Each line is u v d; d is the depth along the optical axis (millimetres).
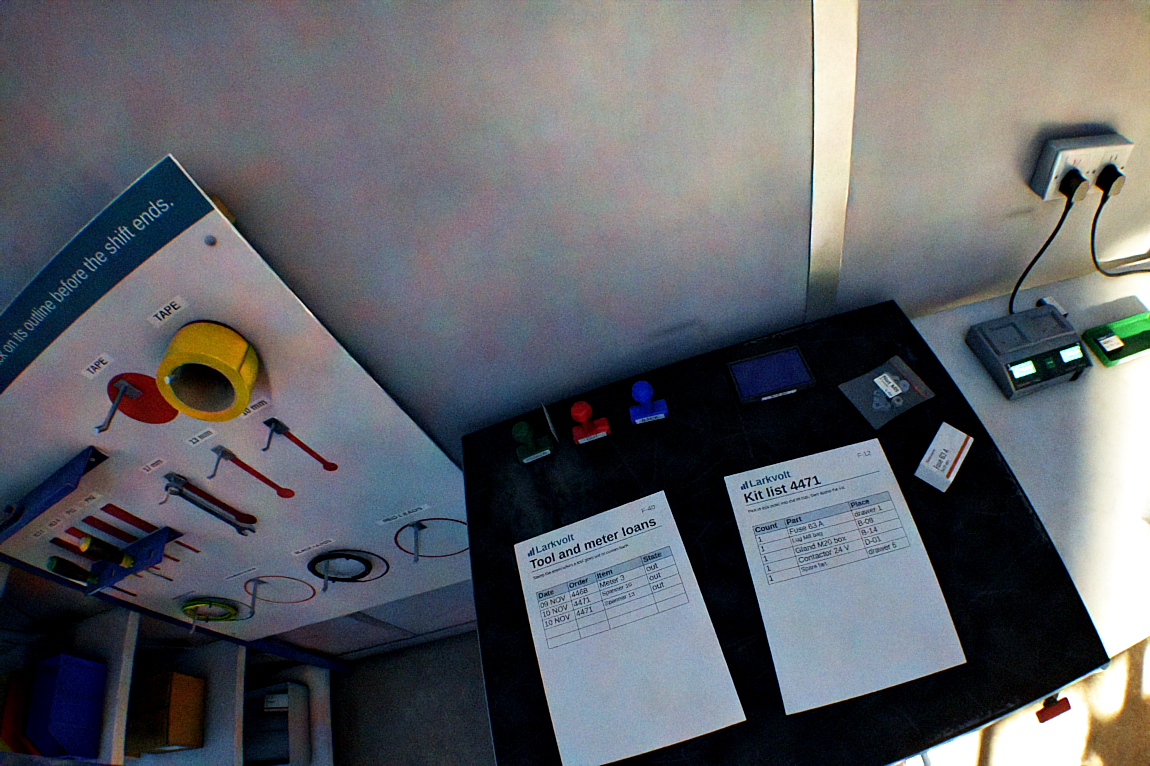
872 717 473
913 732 455
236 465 653
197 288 414
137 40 240
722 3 352
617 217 543
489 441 757
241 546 836
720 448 661
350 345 599
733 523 610
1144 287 677
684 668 543
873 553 550
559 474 700
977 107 461
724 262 630
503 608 627
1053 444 606
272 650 1354
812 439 636
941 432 566
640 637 571
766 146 492
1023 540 509
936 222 618
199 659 1245
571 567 630
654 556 612
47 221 317
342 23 299
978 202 592
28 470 508
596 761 516
